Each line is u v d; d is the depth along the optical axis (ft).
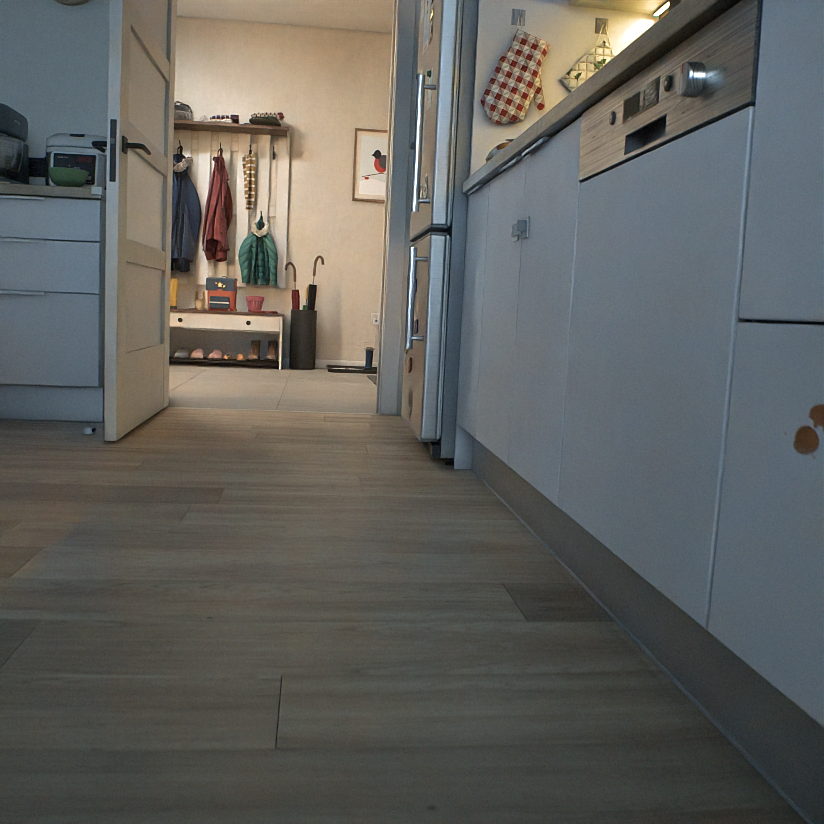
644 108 3.807
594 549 4.853
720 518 3.007
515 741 3.145
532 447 5.623
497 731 3.216
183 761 2.886
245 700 3.370
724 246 3.038
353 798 2.721
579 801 2.762
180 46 20.354
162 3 10.893
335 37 20.780
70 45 11.567
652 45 3.576
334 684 3.556
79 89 11.657
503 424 6.497
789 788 2.795
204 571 4.963
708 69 3.179
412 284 8.546
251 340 20.994
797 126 2.580
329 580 4.921
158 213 11.302
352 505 6.822
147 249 10.427
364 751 3.022
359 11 19.431
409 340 8.614
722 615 2.963
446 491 7.534
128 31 8.838
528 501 6.360
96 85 11.679
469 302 8.103
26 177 11.094
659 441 3.565
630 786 2.864
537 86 8.084
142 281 10.434
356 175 21.239
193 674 3.582
